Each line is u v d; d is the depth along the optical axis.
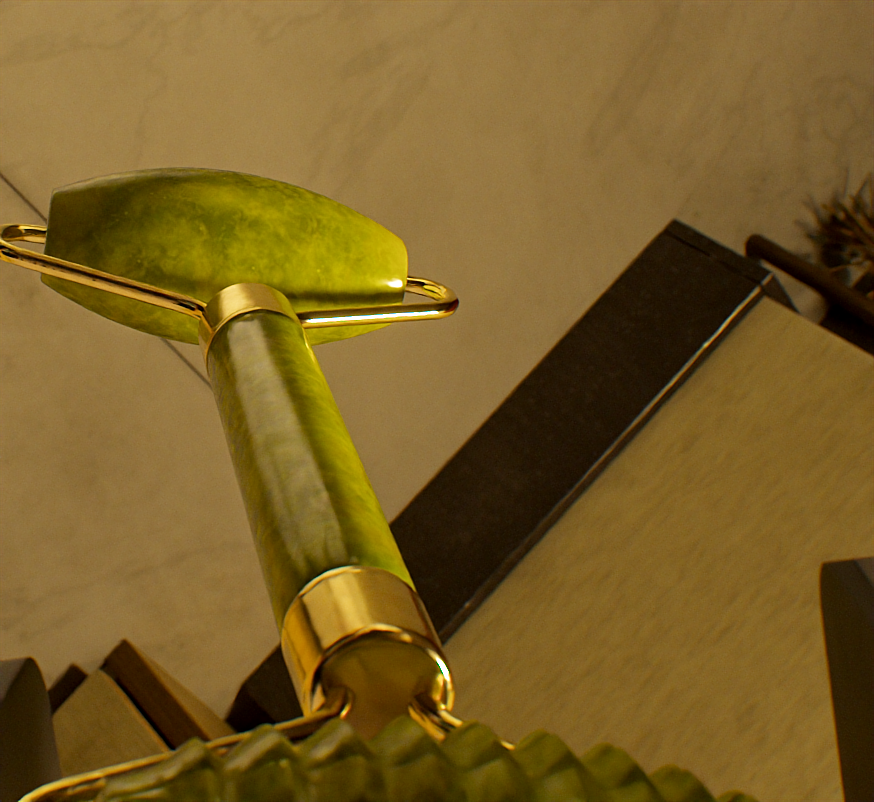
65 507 1.252
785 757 1.133
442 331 1.348
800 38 1.405
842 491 1.215
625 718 1.207
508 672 1.275
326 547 0.149
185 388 1.262
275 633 1.379
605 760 0.114
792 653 1.169
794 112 1.430
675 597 1.238
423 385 1.358
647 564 1.264
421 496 1.389
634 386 1.340
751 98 1.404
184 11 1.159
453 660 1.306
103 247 0.226
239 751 0.112
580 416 1.351
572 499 1.321
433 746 0.110
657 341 1.352
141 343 1.233
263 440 0.171
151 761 0.123
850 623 0.118
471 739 0.113
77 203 0.228
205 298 0.226
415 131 1.273
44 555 1.258
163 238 0.225
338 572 0.144
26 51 1.120
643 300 1.380
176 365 1.252
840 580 0.120
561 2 1.290
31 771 0.127
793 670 1.163
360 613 0.138
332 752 0.110
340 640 0.136
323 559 0.147
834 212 1.451
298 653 0.140
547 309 1.387
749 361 1.313
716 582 1.227
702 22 1.355
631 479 1.311
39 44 1.122
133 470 1.267
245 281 0.225
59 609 1.280
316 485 0.159
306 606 0.143
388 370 1.338
